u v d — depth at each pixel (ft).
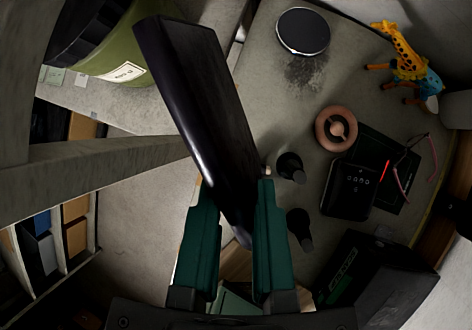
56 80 1.264
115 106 1.250
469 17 0.370
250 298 1.161
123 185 4.509
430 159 1.085
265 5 1.050
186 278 0.244
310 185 1.231
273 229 0.305
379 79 1.051
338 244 1.280
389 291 0.806
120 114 1.256
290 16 0.980
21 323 8.223
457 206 0.866
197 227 0.309
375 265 0.831
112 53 0.665
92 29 0.481
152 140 0.762
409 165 1.110
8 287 3.904
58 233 3.143
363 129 1.118
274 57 1.116
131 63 0.816
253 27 1.091
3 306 3.294
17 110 0.179
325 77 1.101
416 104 1.036
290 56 1.103
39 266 3.047
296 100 1.150
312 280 1.354
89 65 0.655
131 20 0.592
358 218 1.133
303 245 0.942
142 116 1.240
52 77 1.267
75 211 3.769
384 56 1.012
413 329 0.853
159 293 5.057
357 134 1.129
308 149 1.193
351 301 0.857
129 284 5.170
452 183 1.010
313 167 1.209
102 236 4.933
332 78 1.096
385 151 1.121
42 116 2.569
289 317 0.179
